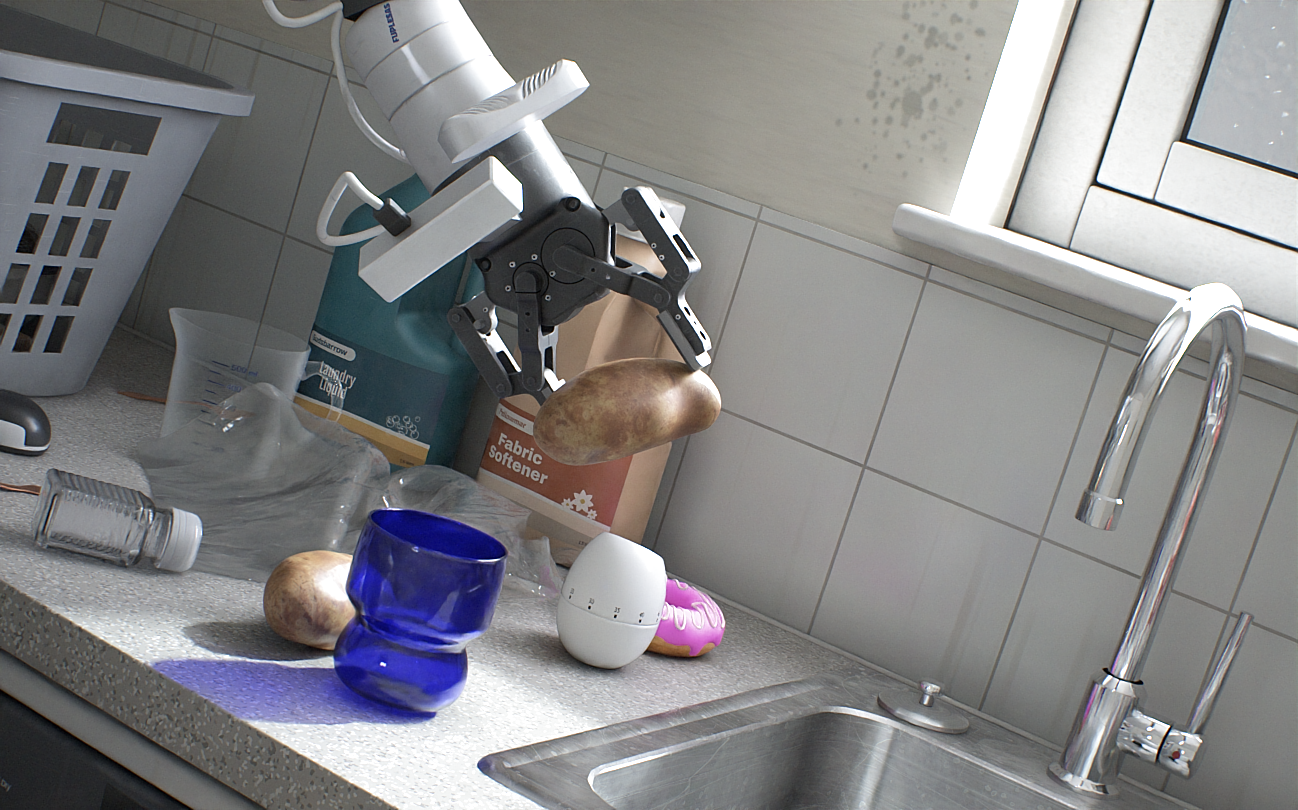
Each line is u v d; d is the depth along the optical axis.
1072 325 1.508
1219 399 1.365
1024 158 1.646
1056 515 1.515
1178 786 1.469
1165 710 1.474
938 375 1.561
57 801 1.221
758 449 1.637
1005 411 1.535
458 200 1.049
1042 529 1.521
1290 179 1.549
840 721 1.446
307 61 1.861
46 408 1.590
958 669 1.554
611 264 1.174
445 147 1.110
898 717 1.460
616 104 1.708
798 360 1.619
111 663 1.140
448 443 1.692
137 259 1.633
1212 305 1.251
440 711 1.202
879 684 1.532
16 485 1.372
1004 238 1.507
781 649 1.556
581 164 1.717
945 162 1.563
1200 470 1.380
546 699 1.281
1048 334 1.518
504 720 1.220
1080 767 1.411
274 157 1.880
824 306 1.608
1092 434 1.501
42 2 2.034
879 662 1.586
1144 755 1.396
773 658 1.526
